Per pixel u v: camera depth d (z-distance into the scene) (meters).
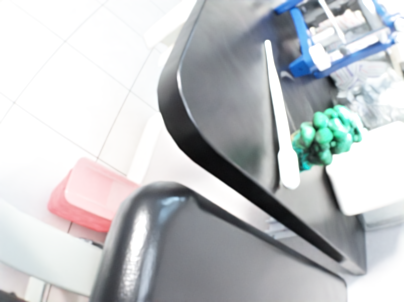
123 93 1.259
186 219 0.109
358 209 0.228
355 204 0.228
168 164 0.951
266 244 0.152
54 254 0.096
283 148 0.162
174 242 0.099
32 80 0.910
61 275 0.095
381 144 0.202
